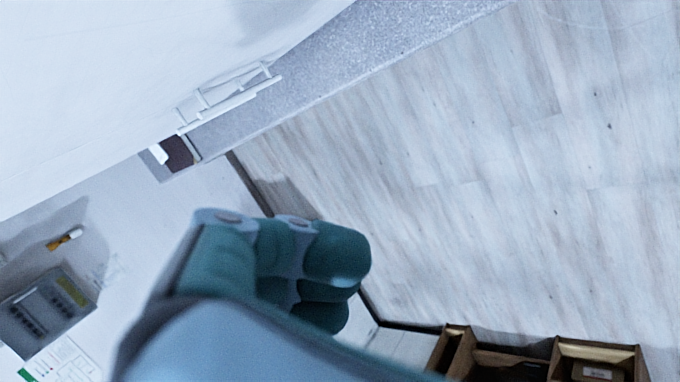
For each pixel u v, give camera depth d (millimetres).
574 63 1260
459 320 2407
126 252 2193
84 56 194
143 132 598
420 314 2615
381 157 1986
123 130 476
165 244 2354
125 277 2172
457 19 472
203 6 219
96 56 203
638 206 1405
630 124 1269
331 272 89
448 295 2326
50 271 1899
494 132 1556
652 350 1728
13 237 1849
